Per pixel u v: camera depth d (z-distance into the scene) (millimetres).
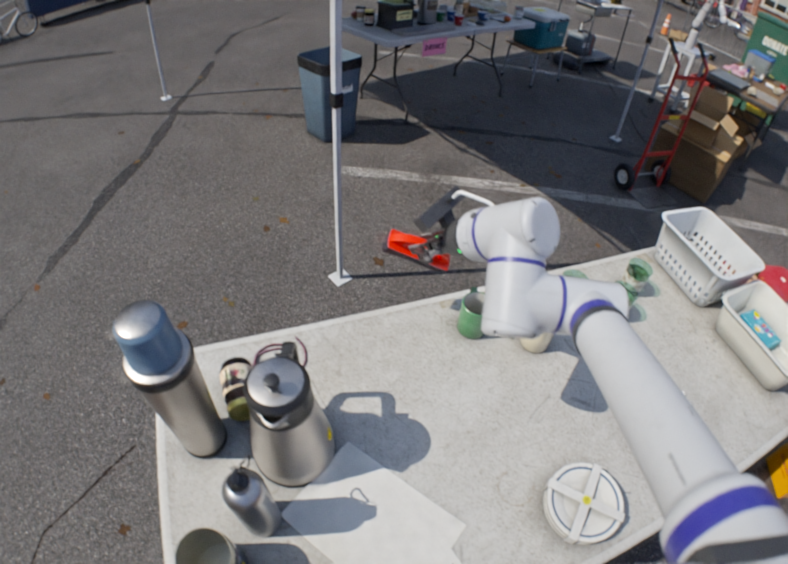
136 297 2104
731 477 302
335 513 798
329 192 2813
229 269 2283
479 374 1045
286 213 2640
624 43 6685
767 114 3181
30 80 4481
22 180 2841
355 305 2161
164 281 2194
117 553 1264
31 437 1511
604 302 660
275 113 3617
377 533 775
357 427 933
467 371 1050
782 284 1790
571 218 2782
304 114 3616
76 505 1356
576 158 3376
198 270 2265
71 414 1616
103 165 2985
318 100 3038
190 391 695
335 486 836
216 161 3038
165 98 3844
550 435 935
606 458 895
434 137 3426
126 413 1656
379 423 943
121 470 1484
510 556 749
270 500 688
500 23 3564
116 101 3838
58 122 3543
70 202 2650
